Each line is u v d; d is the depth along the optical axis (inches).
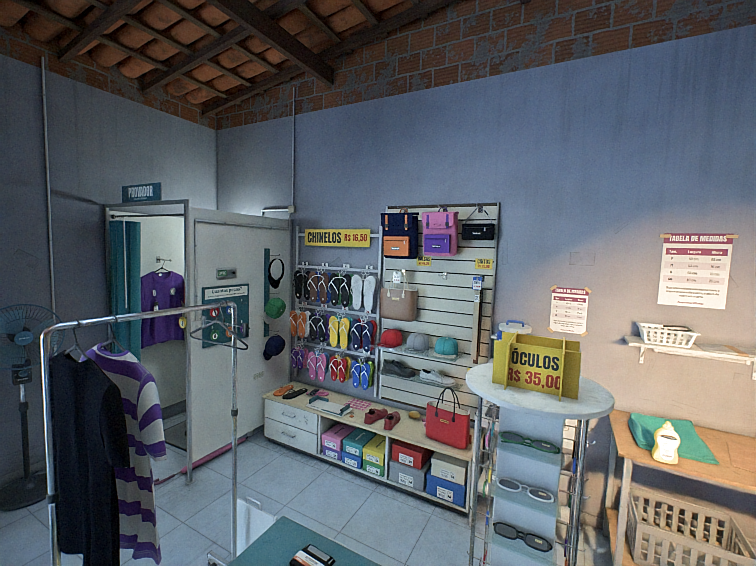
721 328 78.80
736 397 78.28
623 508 70.31
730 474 63.33
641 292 85.31
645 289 84.90
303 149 131.33
